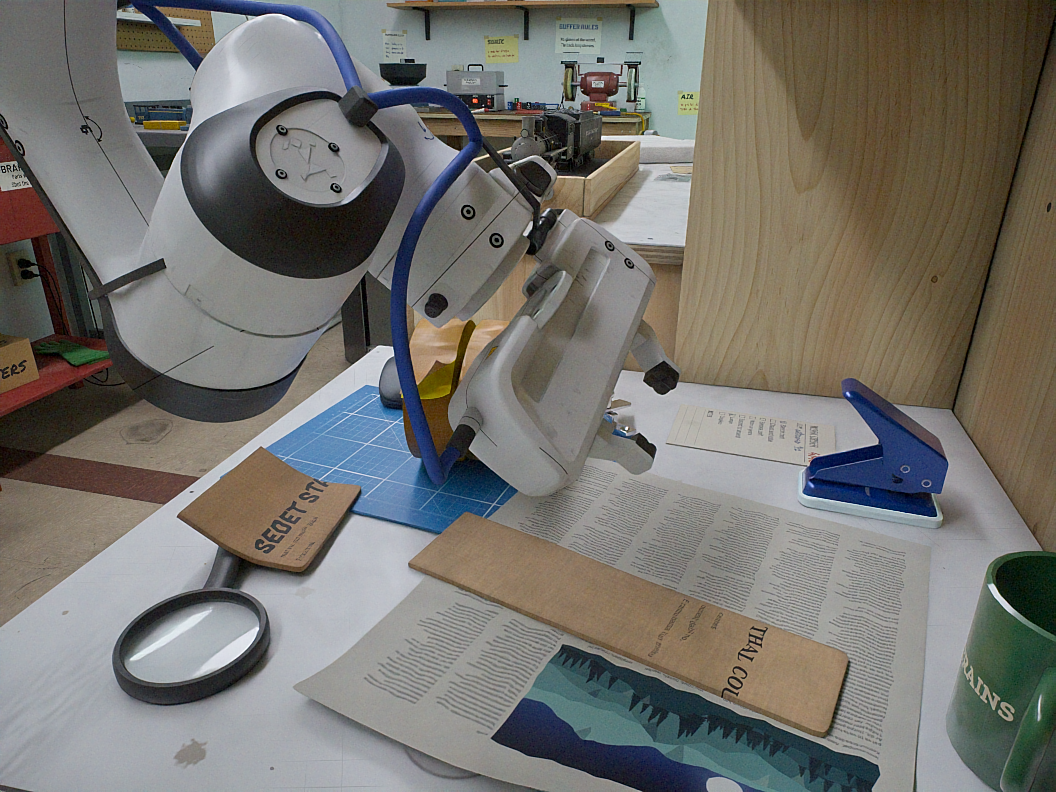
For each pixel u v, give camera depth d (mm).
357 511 572
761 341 789
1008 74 645
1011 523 571
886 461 562
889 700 405
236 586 491
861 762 367
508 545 525
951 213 697
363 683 410
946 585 500
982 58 645
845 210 719
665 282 825
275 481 578
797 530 558
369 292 2769
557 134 1064
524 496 593
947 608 478
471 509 576
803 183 719
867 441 698
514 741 374
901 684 416
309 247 311
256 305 325
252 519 529
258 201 300
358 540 541
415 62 4426
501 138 4469
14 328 2570
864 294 744
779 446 683
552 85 4279
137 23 2920
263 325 338
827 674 417
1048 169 606
